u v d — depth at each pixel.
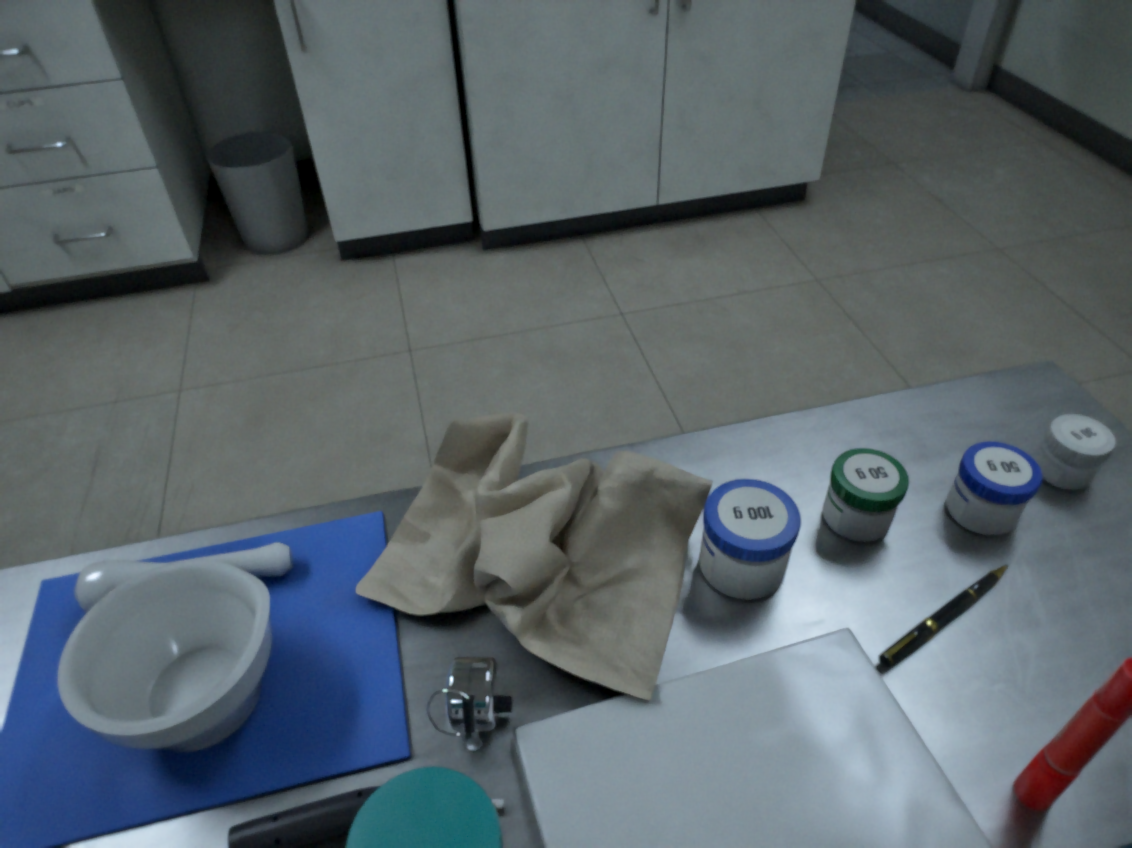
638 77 2.233
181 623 0.546
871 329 2.199
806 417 0.725
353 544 0.631
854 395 2.008
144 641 0.534
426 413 2.010
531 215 2.438
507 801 0.490
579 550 0.590
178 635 0.547
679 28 2.170
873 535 0.615
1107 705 0.401
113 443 1.967
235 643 0.549
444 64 2.154
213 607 0.545
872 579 0.597
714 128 2.391
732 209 2.679
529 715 0.529
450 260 2.520
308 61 2.069
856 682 0.525
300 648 0.566
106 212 2.199
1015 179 2.781
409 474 1.861
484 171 2.308
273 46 2.576
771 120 2.419
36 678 0.555
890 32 3.867
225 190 2.440
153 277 2.427
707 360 2.125
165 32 2.478
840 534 0.624
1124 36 2.702
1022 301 2.269
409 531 0.630
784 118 2.425
